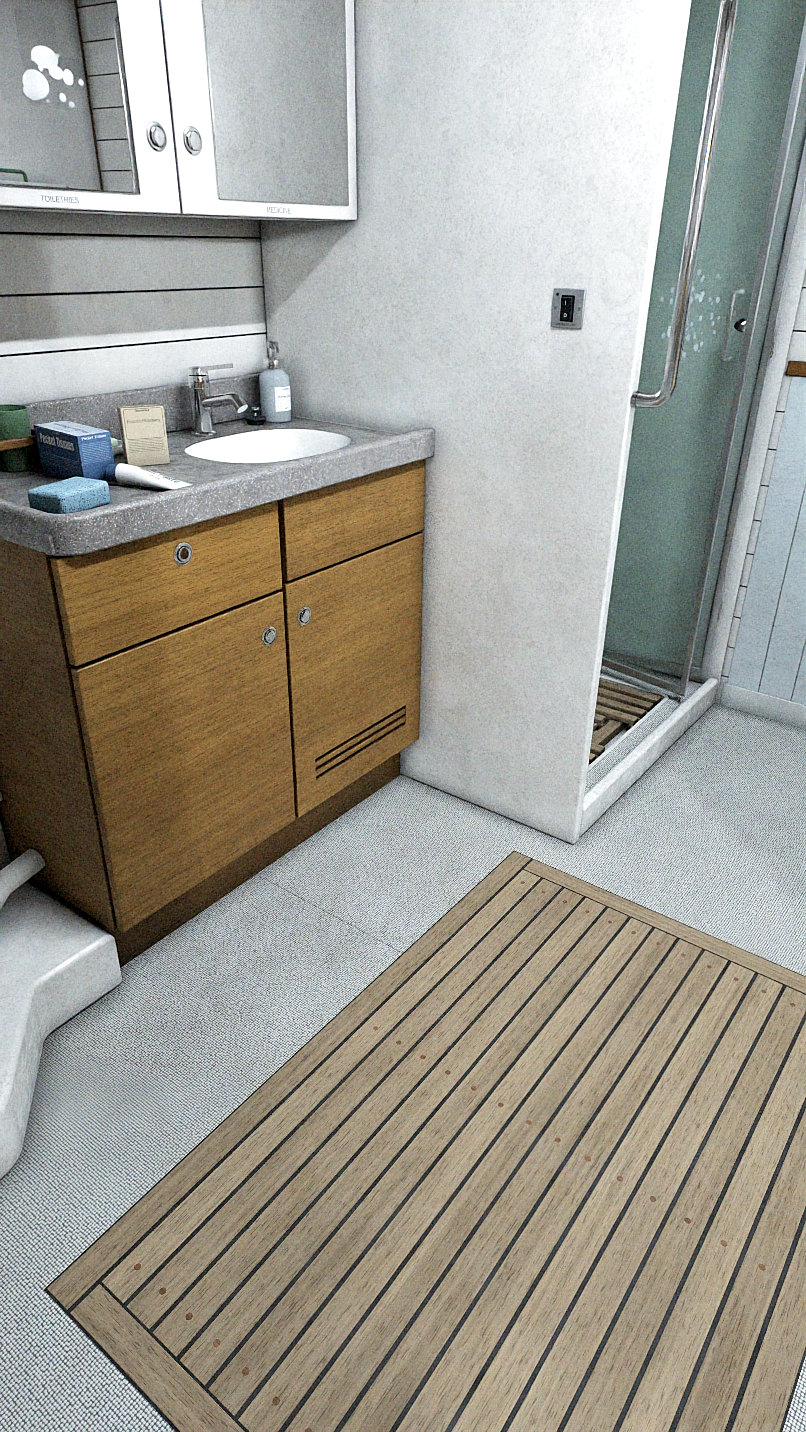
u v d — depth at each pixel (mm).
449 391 1817
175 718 1545
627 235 1506
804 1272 1231
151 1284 1202
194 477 1557
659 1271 1226
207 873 1734
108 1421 1071
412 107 1647
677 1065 1525
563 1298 1193
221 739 1653
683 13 1354
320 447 1953
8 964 1538
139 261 1749
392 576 1934
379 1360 1126
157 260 1779
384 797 2234
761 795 2269
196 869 1705
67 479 1380
